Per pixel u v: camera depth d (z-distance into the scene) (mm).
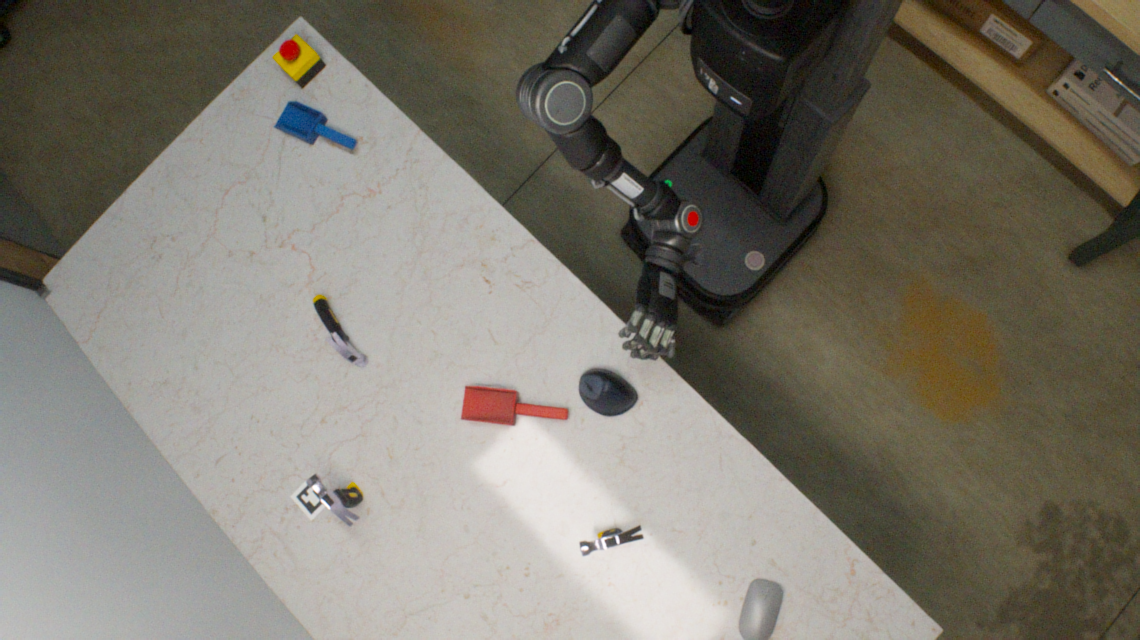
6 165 2507
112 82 2515
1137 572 1940
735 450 1362
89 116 2501
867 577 1302
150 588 1101
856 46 1161
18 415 1156
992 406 2058
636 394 1383
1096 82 1877
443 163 1508
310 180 1530
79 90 2525
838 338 2133
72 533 1048
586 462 1384
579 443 1391
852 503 2055
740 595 1319
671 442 1375
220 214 1538
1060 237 2117
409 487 1407
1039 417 2041
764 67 1044
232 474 1444
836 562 1312
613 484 1373
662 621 1324
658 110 2298
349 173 1524
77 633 899
